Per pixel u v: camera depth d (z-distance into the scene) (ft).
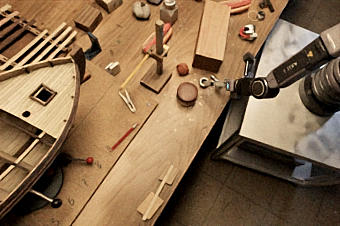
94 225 2.285
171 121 2.702
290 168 5.155
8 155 1.736
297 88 3.730
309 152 3.488
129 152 2.523
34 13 2.691
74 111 1.727
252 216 5.211
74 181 2.293
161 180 2.477
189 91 2.661
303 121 3.601
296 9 7.003
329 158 3.531
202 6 3.189
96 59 2.704
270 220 5.271
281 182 5.549
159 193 2.482
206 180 5.201
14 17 2.553
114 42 2.801
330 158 3.535
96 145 2.418
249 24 3.087
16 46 2.532
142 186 2.465
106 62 2.720
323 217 5.545
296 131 3.532
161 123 2.672
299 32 4.024
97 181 2.335
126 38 2.845
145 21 2.955
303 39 4.003
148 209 2.373
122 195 2.404
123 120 2.537
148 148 2.574
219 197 5.167
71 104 1.735
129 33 2.870
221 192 5.203
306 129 3.576
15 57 2.443
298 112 3.623
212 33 2.769
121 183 2.430
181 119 2.732
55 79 1.756
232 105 5.290
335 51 1.774
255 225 5.176
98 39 2.769
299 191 5.585
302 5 7.092
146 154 2.554
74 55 1.747
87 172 2.337
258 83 2.215
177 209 4.929
